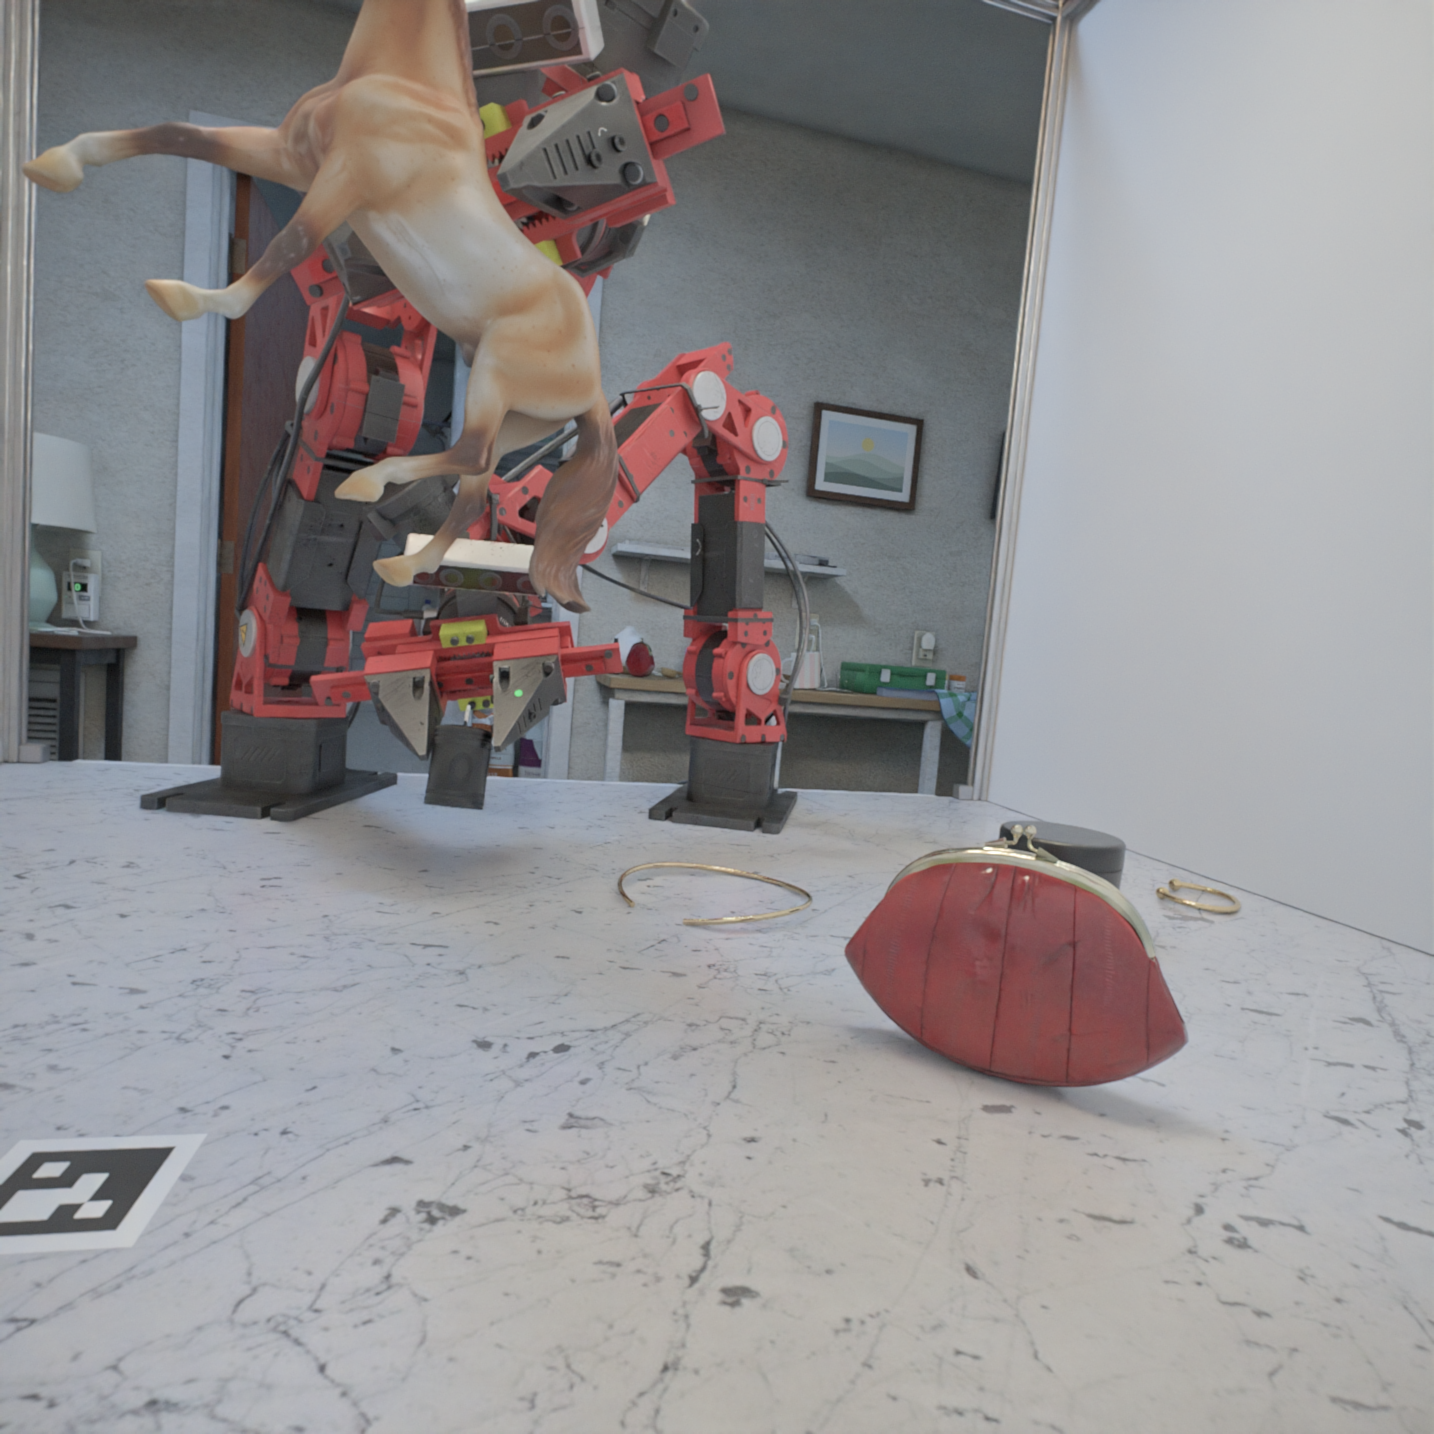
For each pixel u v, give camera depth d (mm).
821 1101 327
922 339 2683
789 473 2618
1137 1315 230
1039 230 1061
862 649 2736
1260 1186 296
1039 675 1030
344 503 688
